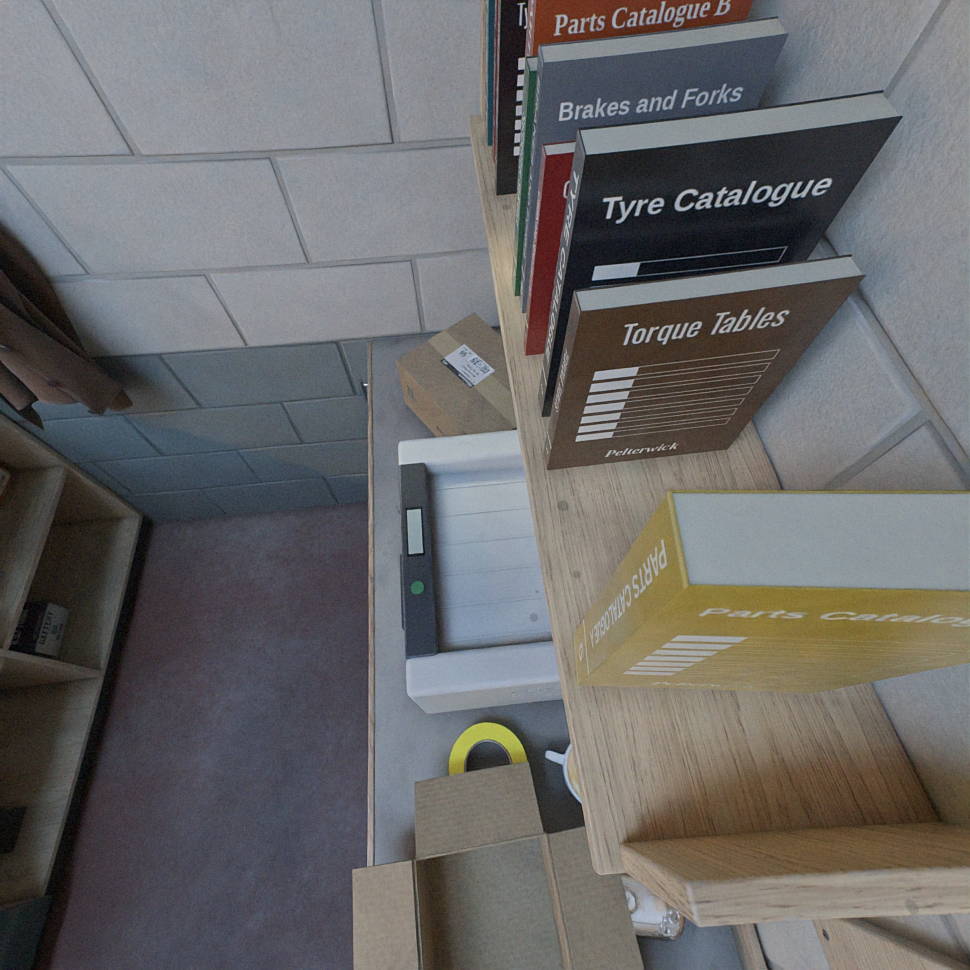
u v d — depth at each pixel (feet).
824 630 0.908
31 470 5.533
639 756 1.486
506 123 2.400
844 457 1.590
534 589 2.696
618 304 1.273
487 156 2.828
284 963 4.895
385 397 4.166
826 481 1.676
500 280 2.398
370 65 2.828
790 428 1.816
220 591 6.505
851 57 1.488
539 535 1.805
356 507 7.009
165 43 2.701
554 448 1.795
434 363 3.679
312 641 6.191
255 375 4.726
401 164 3.261
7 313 3.472
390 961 2.277
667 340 1.387
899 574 0.727
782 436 1.862
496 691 2.453
